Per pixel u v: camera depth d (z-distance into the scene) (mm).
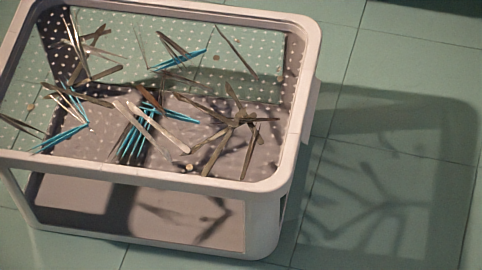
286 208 2142
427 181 2172
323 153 2215
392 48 2370
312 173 2188
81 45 2033
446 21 2411
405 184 2169
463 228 2109
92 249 2098
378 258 2075
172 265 2075
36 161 1887
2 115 1949
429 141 2228
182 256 2086
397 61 2349
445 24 2406
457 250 2081
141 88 2010
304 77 1981
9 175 1963
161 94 2008
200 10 2085
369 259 2074
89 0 2117
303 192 2163
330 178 2180
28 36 2089
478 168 2188
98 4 2121
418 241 2094
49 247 2102
